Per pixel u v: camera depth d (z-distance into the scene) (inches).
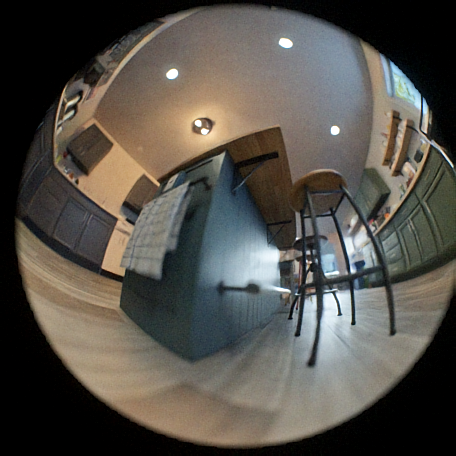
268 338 16.20
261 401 2.56
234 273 19.23
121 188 72.72
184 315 10.26
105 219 46.00
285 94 43.70
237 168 27.66
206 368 6.74
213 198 17.05
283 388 3.70
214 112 57.42
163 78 30.64
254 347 12.74
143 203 81.28
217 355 9.84
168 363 5.92
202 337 9.86
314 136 64.17
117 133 54.48
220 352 10.73
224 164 21.96
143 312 12.37
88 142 31.34
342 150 66.56
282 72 31.32
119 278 49.23
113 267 46.13
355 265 86.82
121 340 5.86
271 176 30.21
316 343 7.40
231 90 44.76
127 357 3.92
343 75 18.70
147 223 16.88
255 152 24.72
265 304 33.53
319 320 8.77
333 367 4.39
